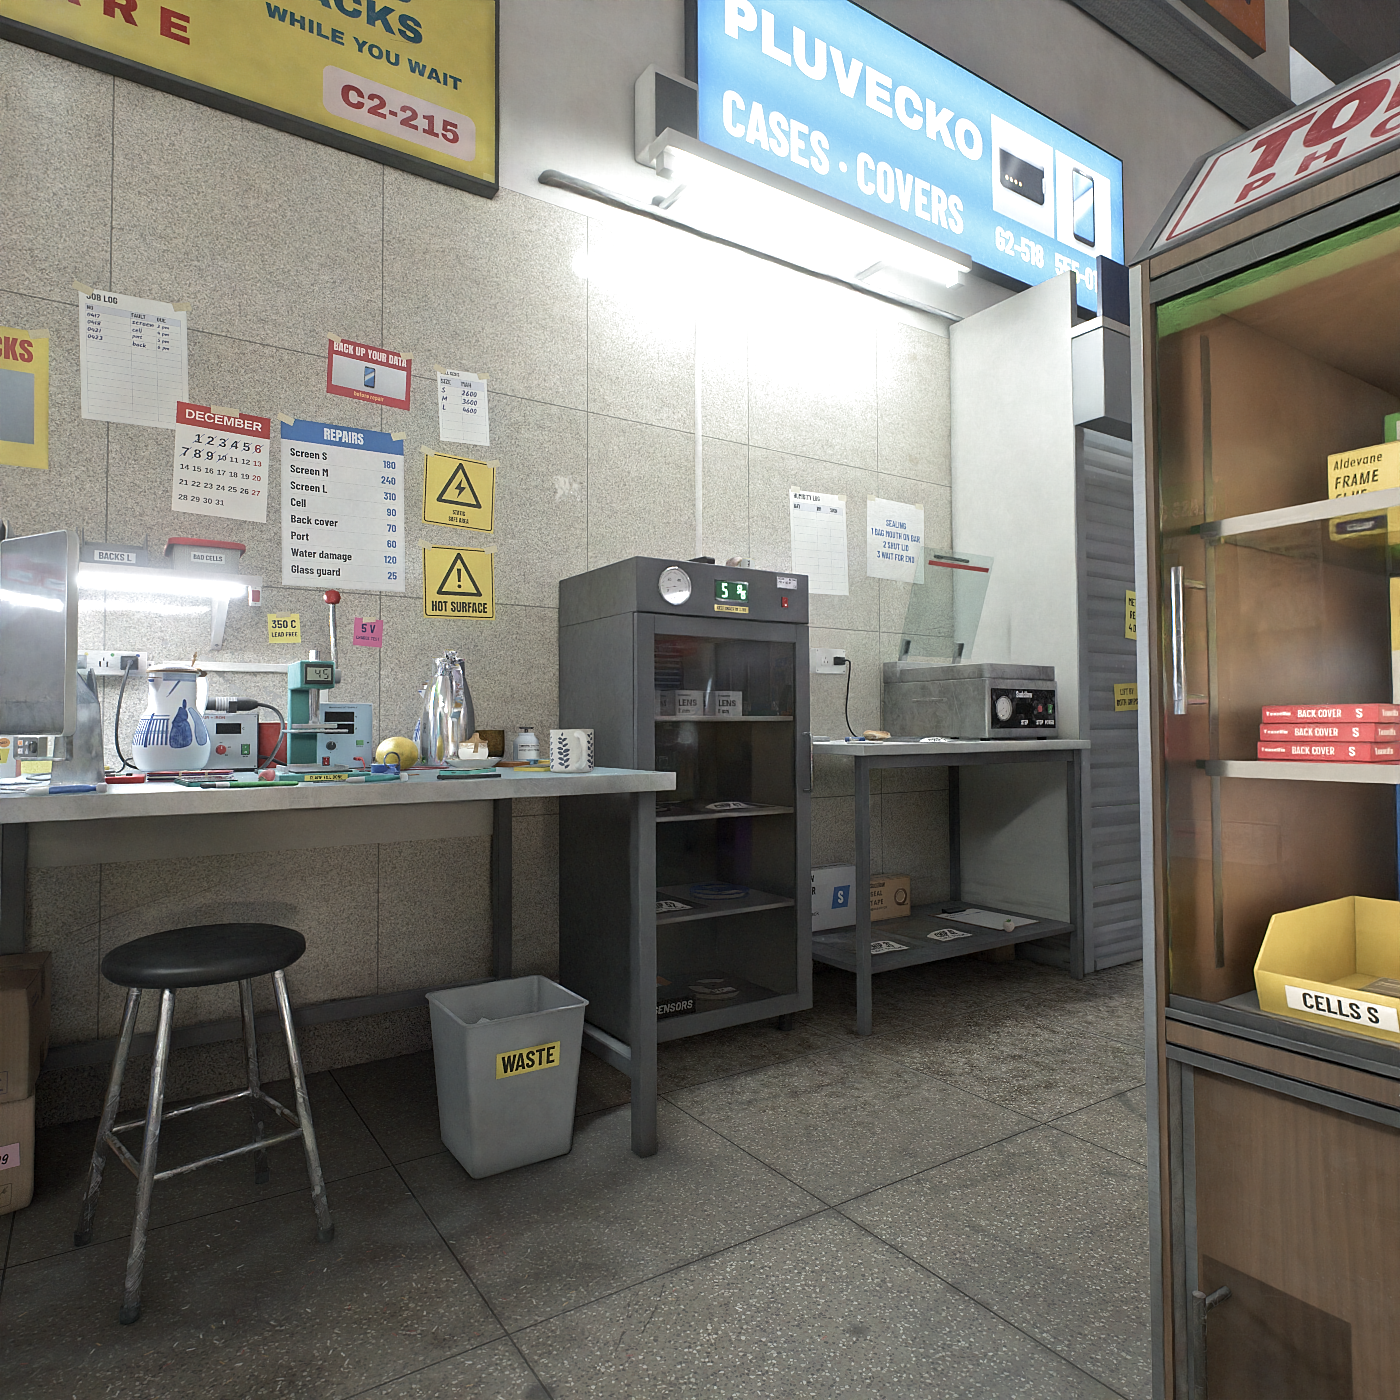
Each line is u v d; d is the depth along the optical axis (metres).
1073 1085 2.155
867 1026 2.514
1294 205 0.704
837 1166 1.765
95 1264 1.454
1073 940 3.063
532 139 2.672
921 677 3.132
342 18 2.323
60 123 2.035
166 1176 1.372
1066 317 3.211
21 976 1.677
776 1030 2.555
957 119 3.635
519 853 2.583
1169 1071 0.780
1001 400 3.438
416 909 2.418
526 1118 1.766
